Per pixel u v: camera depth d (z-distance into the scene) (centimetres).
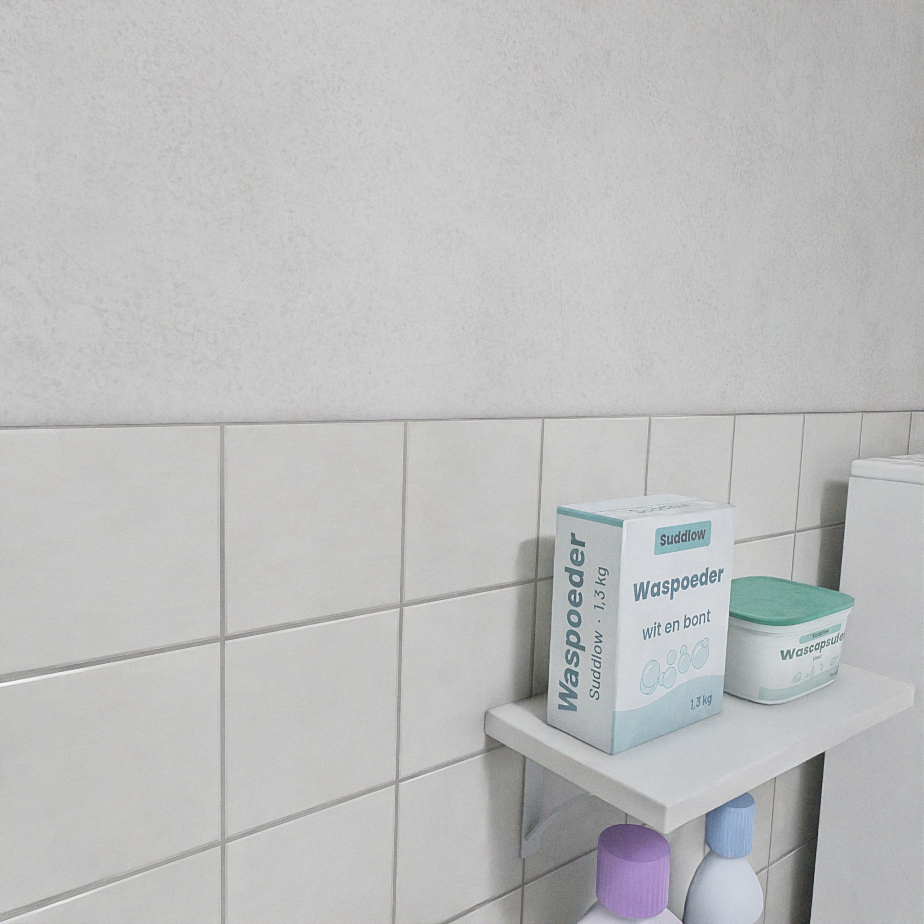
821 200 100.7
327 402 61.2
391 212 62.9
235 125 54.6
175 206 52.8
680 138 82.9
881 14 104.6
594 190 76.2
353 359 62.2
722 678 74.0
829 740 72.6
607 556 64.7
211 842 58.5
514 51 68.5
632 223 79.9
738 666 77.4
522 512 73.9
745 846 81.0
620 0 75.5
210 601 56.4
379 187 62.0
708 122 85.4
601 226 77.3
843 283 106.2
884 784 100.0
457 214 66.8
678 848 95.5
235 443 56.3
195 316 54.4
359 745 65.6
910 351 120.3
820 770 115.5
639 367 82.9
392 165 62.5
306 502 60.2
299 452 59.4
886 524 98.3
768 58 90.7
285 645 60.4
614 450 80.7
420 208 64.5
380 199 62.1
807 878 116.7
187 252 53.6
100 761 53.0
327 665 62.9
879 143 107.9
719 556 71.6
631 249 80.2
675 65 81.2
